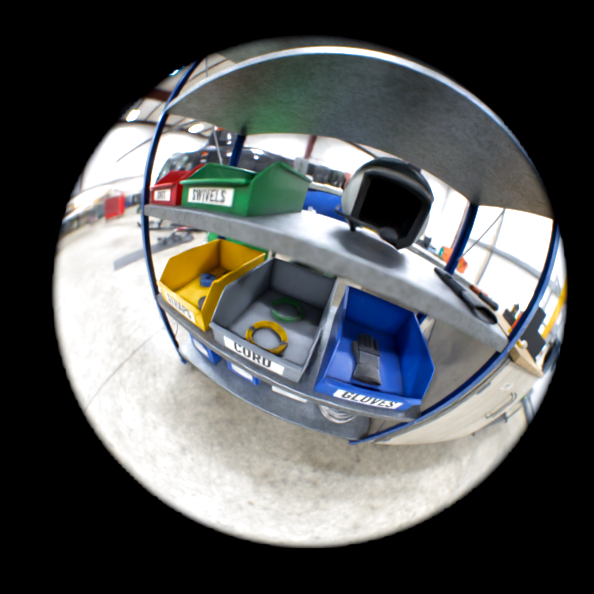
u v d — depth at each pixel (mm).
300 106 242
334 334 499
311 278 704
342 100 182
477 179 201
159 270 1358
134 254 1395
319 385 390
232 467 356
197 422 490
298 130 430
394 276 190
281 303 717
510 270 2028
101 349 363
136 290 978
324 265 213
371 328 728
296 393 406
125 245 1492
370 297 660
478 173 173
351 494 301
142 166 4260
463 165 199
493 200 212
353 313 718
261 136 8010
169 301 476
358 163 7729
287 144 8092
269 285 784
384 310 668
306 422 613
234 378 711
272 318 623
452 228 5980
